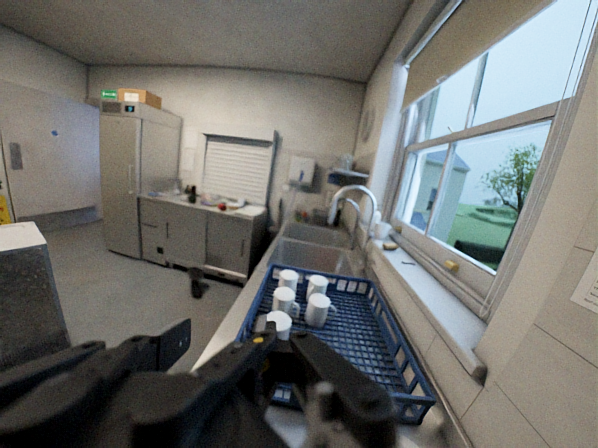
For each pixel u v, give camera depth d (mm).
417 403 324
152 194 1924
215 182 2364
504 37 427
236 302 661
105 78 2305
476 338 362
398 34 1116
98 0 1180
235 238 1860
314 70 1951
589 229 200
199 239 1890
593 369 170
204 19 1339
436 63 772
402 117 1178
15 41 1592
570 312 203
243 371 51
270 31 1415
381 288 812
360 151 1867
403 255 852
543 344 222
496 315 303
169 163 2265
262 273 894
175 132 2249
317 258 1406
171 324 99
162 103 2296
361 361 491
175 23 1404
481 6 518
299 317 643
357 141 2103
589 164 209
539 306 240
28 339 756
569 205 226
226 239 1874
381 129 1266
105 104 1687
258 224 2022
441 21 723
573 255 212
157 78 2235
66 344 916
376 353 512
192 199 1918
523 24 377
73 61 2118
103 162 1819
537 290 248
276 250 1285
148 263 2041
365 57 1552
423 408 330
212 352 449
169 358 86
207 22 1371
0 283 655
